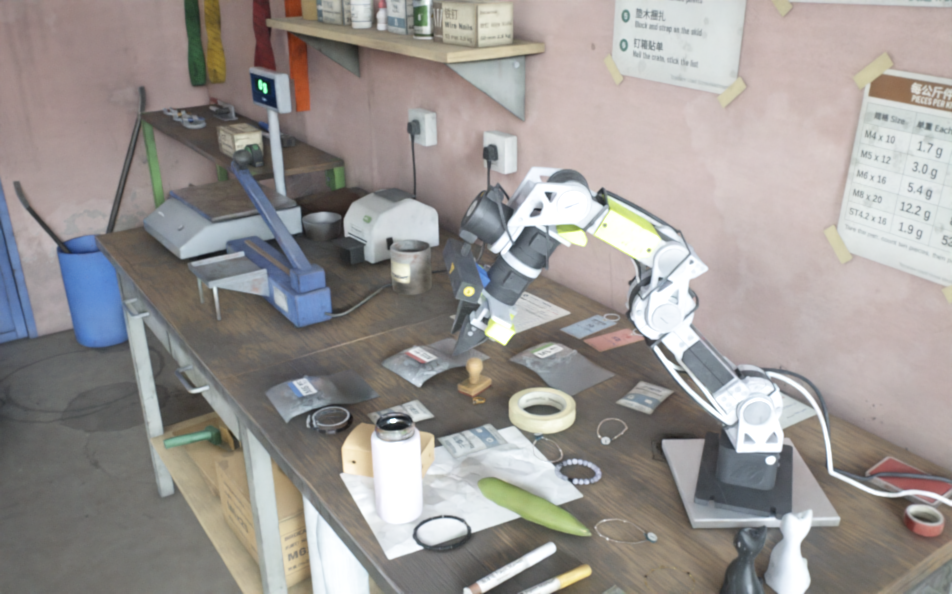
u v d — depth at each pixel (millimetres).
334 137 2787
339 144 2768
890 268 1273
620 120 1673
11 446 2901
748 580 990
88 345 3587
